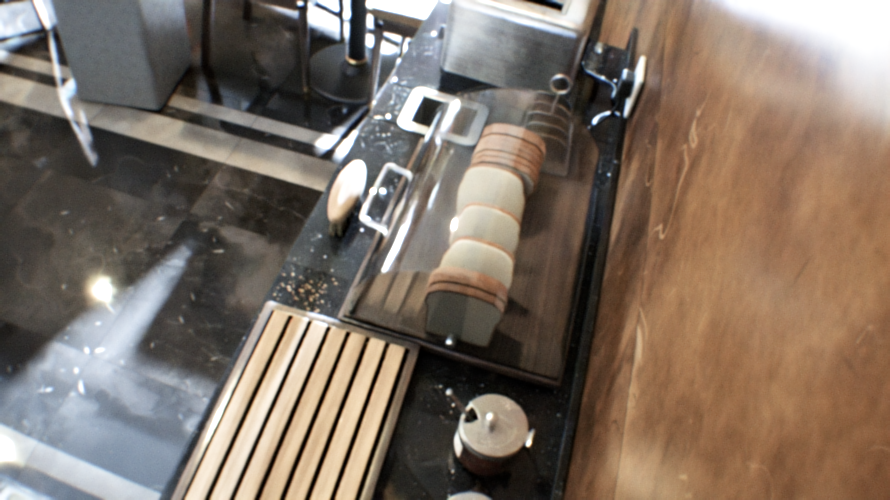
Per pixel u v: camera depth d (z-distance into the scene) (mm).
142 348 1906
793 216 365
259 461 778
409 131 1223
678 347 517
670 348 538
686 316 520
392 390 892
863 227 282
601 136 1285
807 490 263
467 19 1187
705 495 371
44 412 1736
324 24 3017
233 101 2616
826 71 366
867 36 320
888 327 241
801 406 293
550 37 1165
